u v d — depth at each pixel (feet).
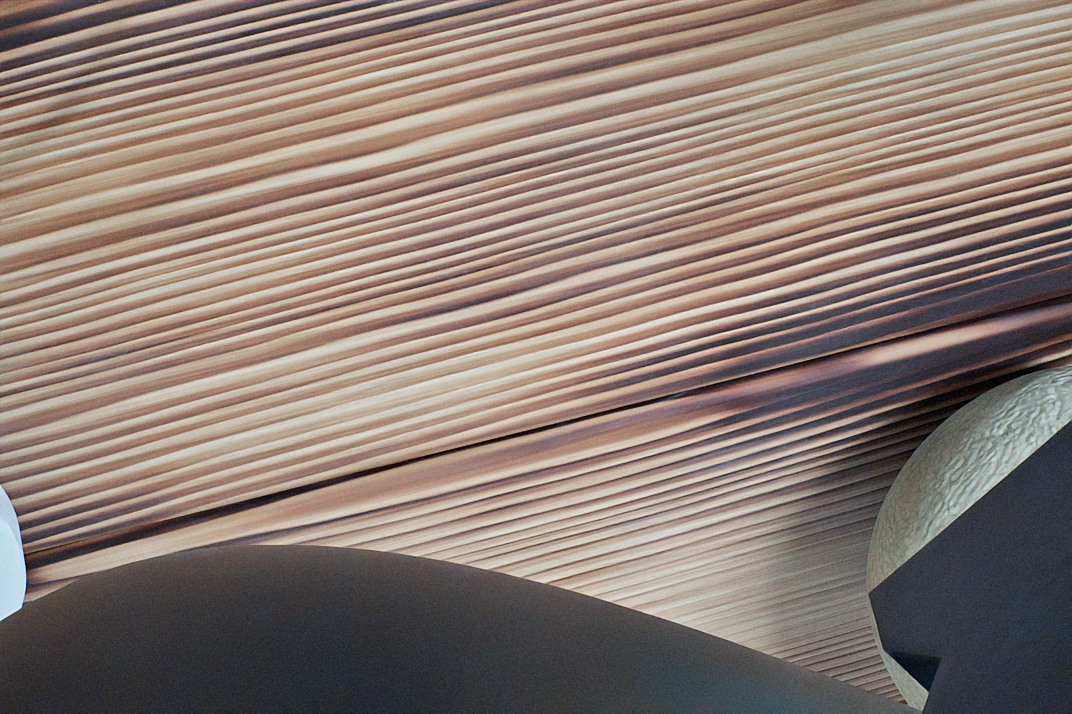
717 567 1.274
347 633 0.248
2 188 0.983
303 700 0.232
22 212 0.995
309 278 1.062
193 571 0.263
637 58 1.024
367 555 0.277
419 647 0.248
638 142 1.057
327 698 0.234
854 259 1.142
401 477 1.167
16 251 1.008
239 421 1.111
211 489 1.137
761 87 1.053
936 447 1.163
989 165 1.122
